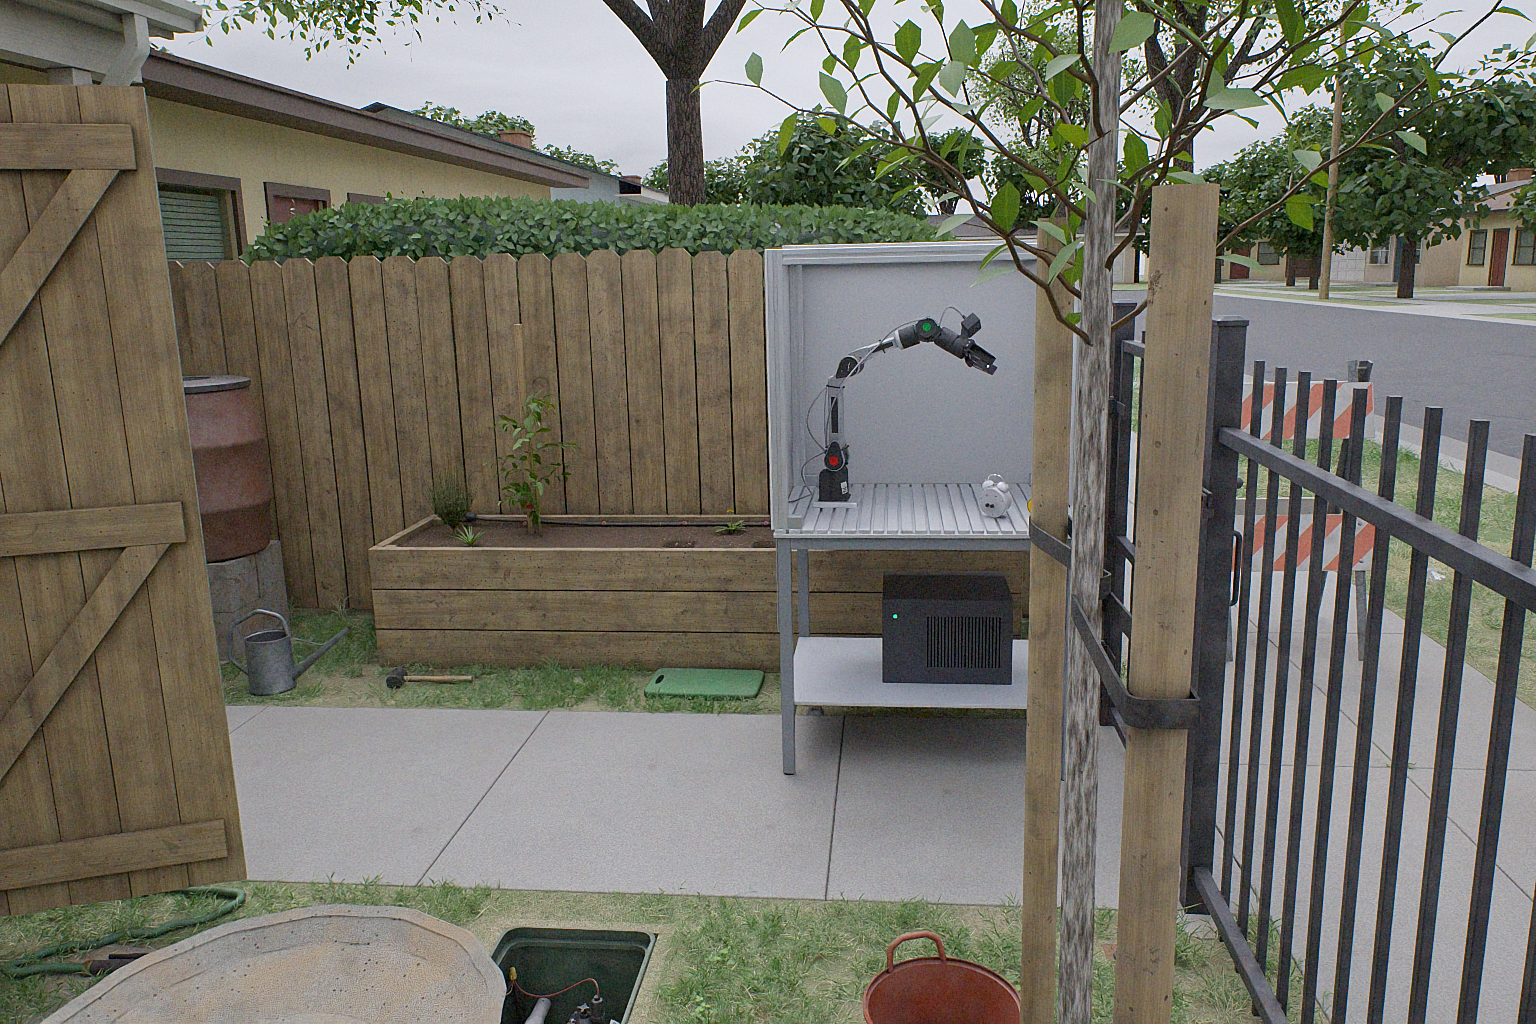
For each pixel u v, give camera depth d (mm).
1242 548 2265
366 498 4829
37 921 2613
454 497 4480
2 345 2312
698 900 2648
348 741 3584
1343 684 3875
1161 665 881
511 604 4186
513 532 4553
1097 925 2522
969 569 3992
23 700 2435
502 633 4213
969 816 3011
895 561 4012
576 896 2676
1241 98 889
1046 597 1491
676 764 3365
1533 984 1245
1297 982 2302
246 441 4370
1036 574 1493
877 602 4049
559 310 4583
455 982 1304
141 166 2322
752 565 4065
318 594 4943
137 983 1295
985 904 2600
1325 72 869
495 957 2482
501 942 2518
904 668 3377
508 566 4156
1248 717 3616
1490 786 1329
